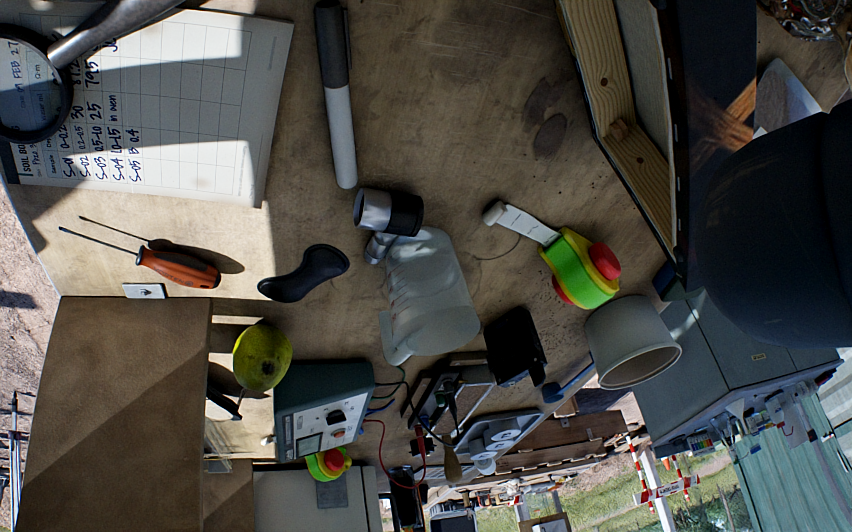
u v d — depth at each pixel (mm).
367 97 300
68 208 318
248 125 293
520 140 350
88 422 332
